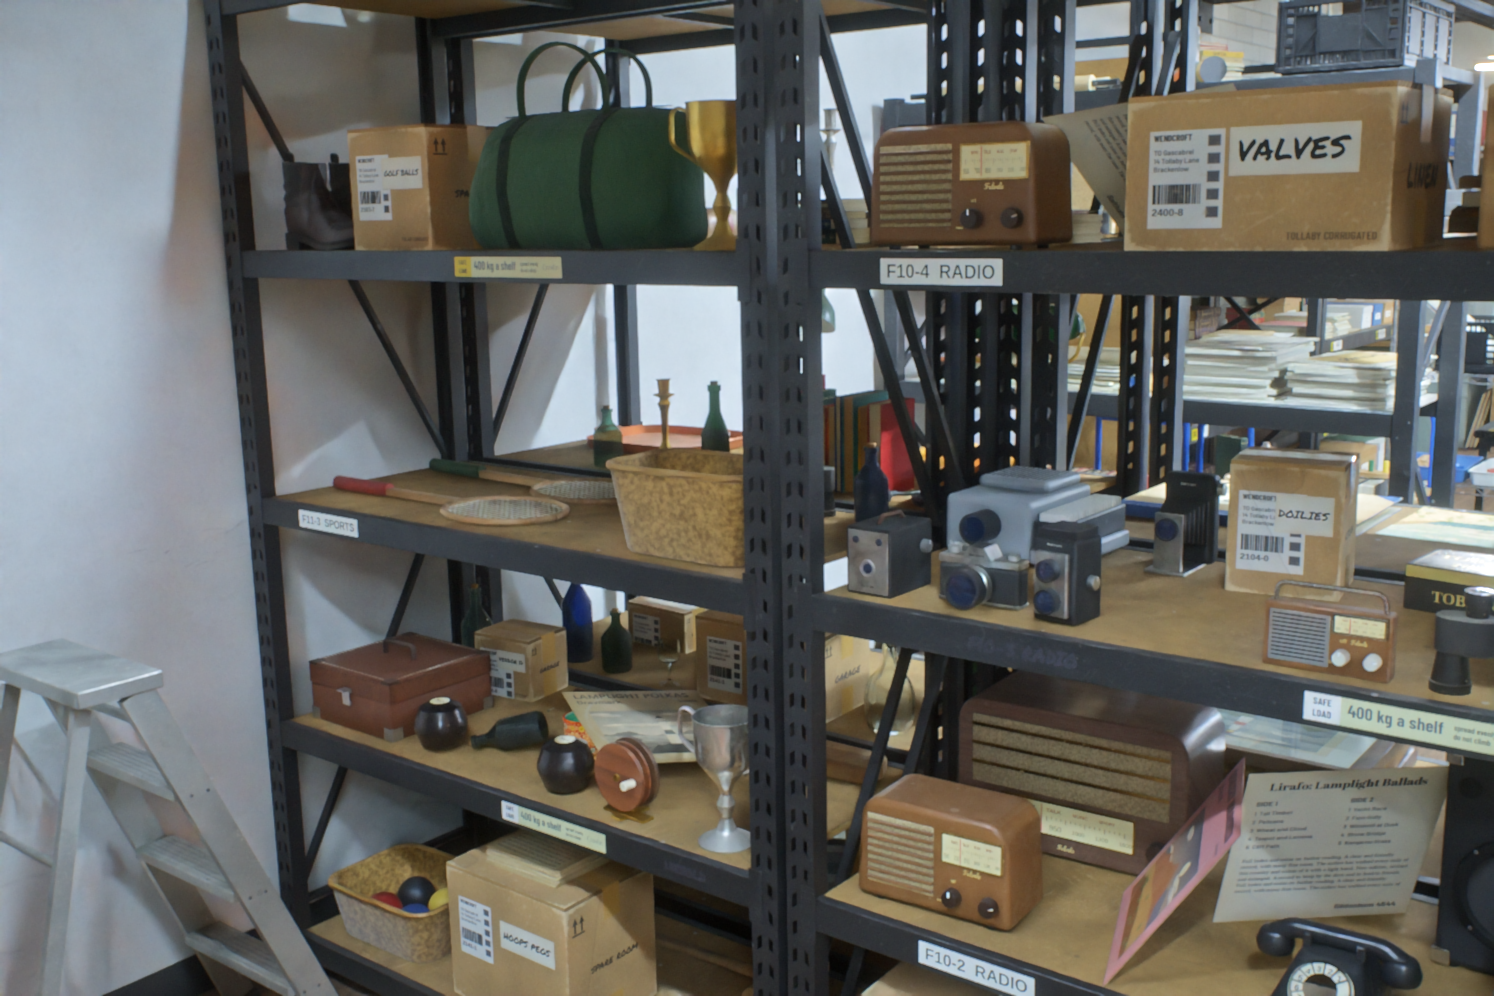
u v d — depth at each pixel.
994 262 2.038
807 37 2.179
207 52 3.156
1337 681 1.868
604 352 4.212
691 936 3.396
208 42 3.095
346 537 3.077
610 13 3.151
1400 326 4.171
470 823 3.920
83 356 3.010
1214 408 4.548
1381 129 1.748
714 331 4.589
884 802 2.388
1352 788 2.191
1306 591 2.261
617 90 4.009
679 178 2.566
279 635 3.326
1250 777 2.167
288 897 3.446
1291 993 2.008
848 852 2.699
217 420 3.265
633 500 2.610
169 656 3.232
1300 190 1.818
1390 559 2.498
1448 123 1.920
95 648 3.096
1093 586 2.133
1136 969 2.192
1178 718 2.473
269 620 3.306
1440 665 1.813
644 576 2.557
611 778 2.775
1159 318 3.162
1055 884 2.472
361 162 2.933
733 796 2.872
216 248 3.220
